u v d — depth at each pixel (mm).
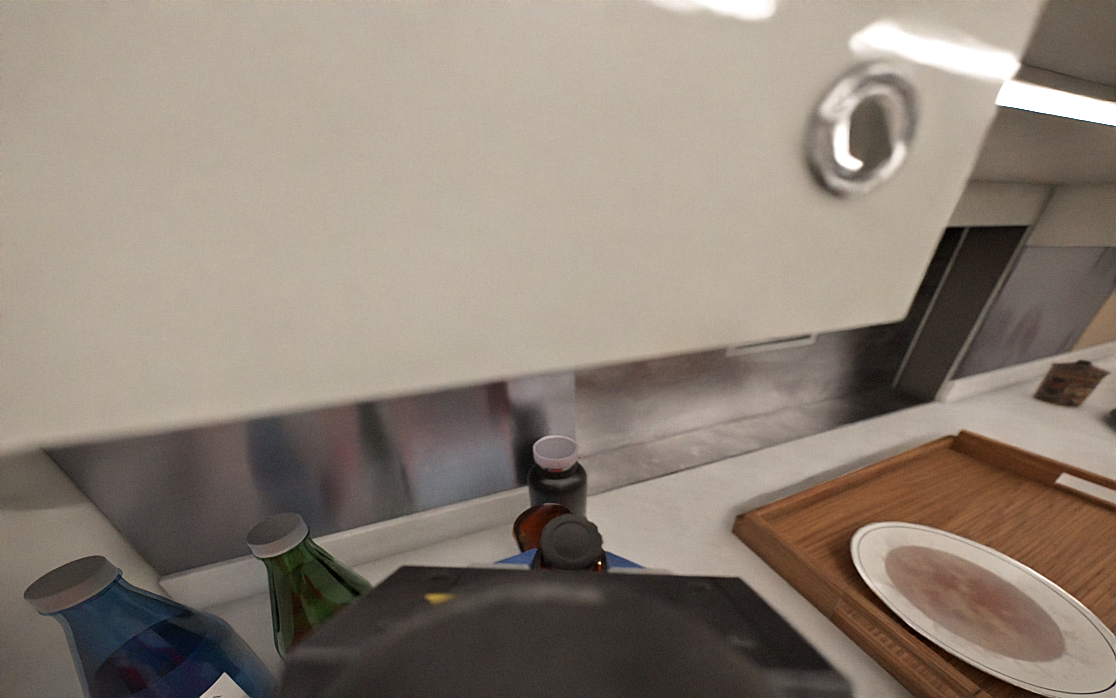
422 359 73
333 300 63
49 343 52
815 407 897
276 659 377
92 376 56
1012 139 318
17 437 56
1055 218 691
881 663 358
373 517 468
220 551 415
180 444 352
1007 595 412
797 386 859
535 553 188
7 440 56
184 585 408
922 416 843
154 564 395
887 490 591
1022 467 615
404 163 58
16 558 285
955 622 385
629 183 72
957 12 81
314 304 62
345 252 60
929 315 896
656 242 80
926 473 631
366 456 426
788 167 83
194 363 60
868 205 97
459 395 434
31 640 283
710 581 135
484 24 54
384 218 60
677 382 712
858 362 905
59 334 52
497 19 54
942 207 108
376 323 67
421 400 420
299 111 51
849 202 94
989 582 427
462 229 65
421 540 501
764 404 844
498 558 491
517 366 81
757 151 78
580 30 58
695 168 75
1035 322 900
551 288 76
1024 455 610
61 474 328
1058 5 128
